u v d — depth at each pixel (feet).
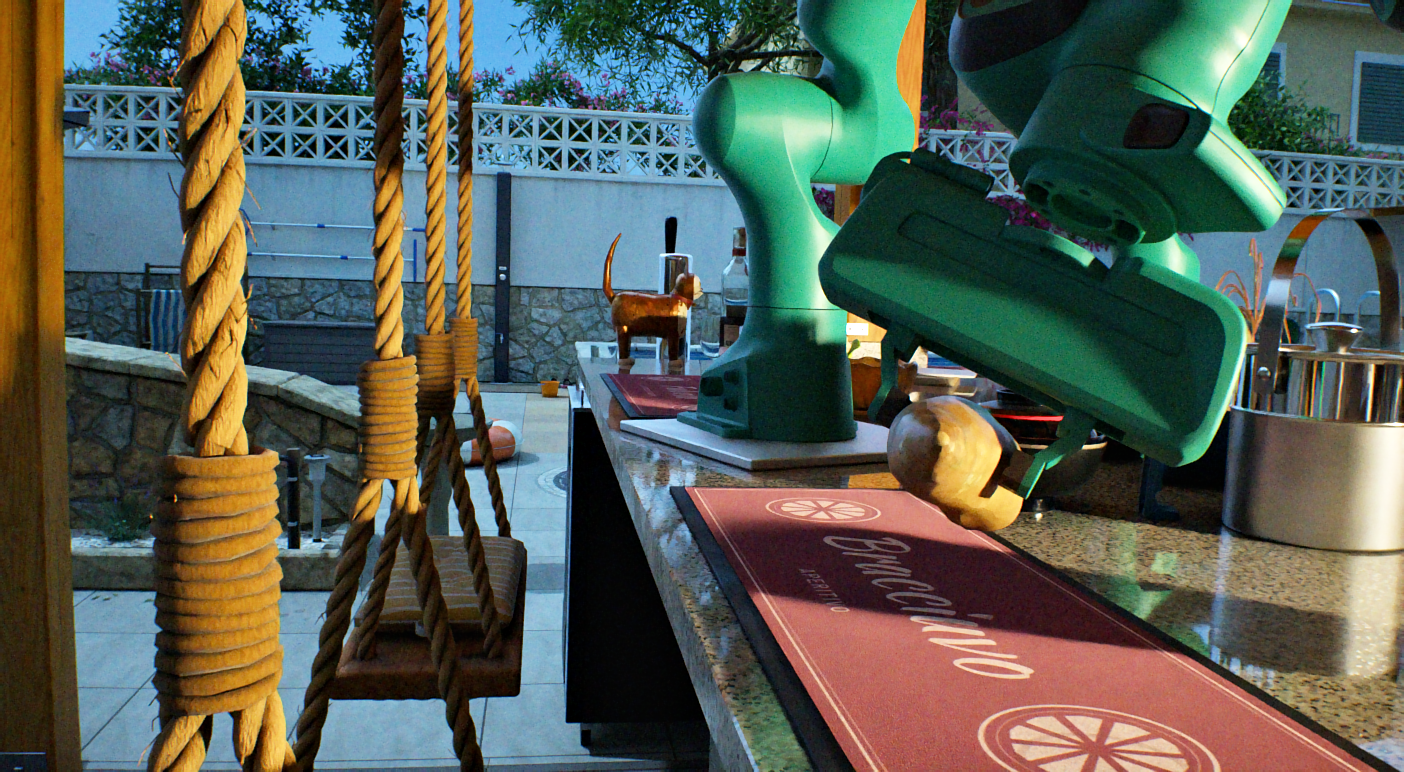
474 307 36.113
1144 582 2.204
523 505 17.124
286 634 10.742
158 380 13.177
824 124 3.692
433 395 4.357
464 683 4.366
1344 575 2.297
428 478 6.045
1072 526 2.714
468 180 5.917
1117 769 1.293
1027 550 2.445
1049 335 1.665
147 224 34.478
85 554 11.830
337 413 13.445
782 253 3.743
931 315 1.719
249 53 39.289
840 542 2.394
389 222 2.971
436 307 4.355
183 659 1.390
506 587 5.062
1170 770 1.292
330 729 8.559
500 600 4.842
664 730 8.774
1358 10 53.455
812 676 1.570
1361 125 55.527
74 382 13.050
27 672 6.998
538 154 39.211
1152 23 1.664
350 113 35.151
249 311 35.111
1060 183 1.695
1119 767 1.299
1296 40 54.699
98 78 35.530
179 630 1.385
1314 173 40.430
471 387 6.034
